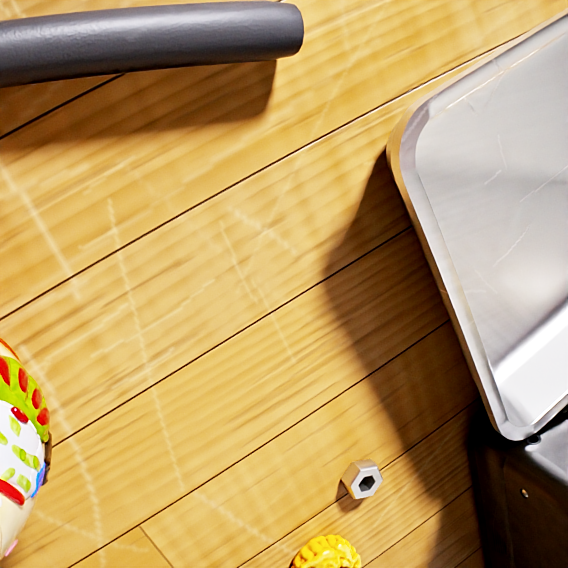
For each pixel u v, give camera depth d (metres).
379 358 0.210
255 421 0.197
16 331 0.158
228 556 0.208
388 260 0.200
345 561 0.216
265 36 0.147
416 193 0.164
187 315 0.177
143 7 0.138
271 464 0.204
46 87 0.144
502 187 0.210
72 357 0.166
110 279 0.165
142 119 0.156
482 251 0.214
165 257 0.170
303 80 0.171
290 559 0.220
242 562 0.212
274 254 0.183
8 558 0.174
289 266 0.186
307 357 0.198
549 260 0.230
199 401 0.186
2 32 0.124
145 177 0.161
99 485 0.180
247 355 0.189
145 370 0.176
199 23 0.140
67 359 0.166
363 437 0.217
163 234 0.167
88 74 0.138
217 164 0.168
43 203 0.152
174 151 0.162
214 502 0.199
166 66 0.145
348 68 0.176
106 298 0.166
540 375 0.225
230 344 0.185
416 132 0.158
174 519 0.195
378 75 0.180
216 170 0.168
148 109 0.156
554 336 0.235
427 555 0.253
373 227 0.194
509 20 0.194
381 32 0.177
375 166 0.189
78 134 0.151
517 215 0.217
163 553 0.197
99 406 0.174
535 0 0.196
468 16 0.187
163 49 0.139
